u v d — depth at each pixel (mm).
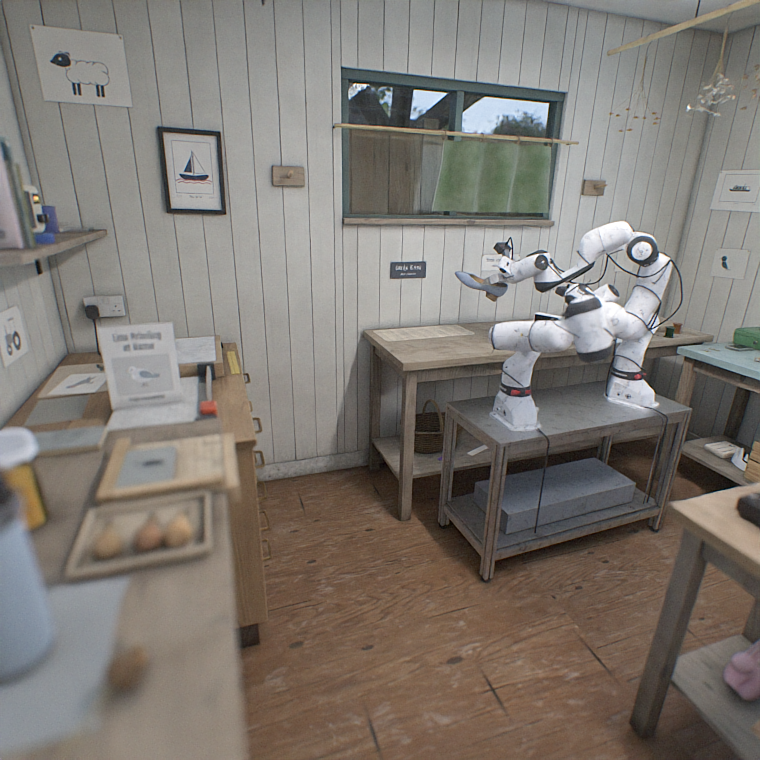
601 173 2699
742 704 1274
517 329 1760
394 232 2423
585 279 2905
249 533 1489
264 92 2038
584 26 2392
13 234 1146
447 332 2500
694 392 3058
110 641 627
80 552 766
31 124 1824
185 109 1967
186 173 2038
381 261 2451
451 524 2314
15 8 1705
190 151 2017
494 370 2225
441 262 2561
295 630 1724
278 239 2253
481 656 1640
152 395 1506
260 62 1998
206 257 2178
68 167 1905
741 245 2702
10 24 1715
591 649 1674
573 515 2137
